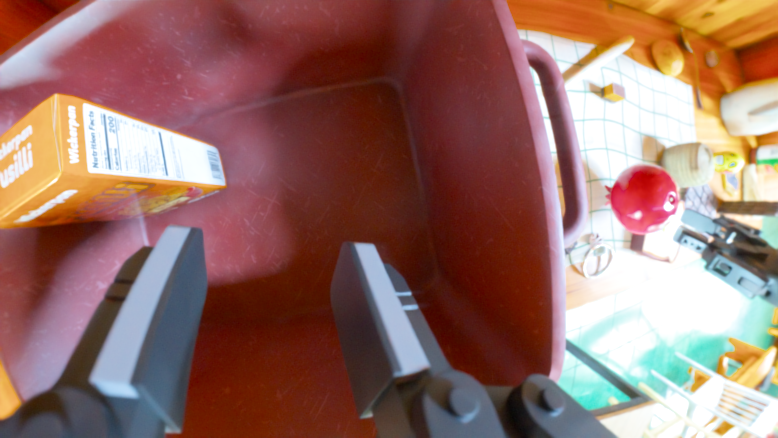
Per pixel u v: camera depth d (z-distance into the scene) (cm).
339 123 27.6
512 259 13.7
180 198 22.4
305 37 18.3
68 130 8.6
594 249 31.1
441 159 21.4
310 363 18.7
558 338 10.8
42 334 11.7
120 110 18.2
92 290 17.6
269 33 16.6
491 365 14.8
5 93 9.1
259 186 27.3
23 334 10.2
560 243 10.5
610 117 30.3
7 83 8.6
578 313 131.0
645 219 22.3
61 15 7.7
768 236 154.7
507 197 13.1
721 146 33.4
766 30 23.6
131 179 13.2
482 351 16.4
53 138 8.0
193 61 16.6
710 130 32.9
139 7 9.9
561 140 11.4
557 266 10.6
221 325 26.8
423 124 23.8
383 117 27.9
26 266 11.7
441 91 18.0
